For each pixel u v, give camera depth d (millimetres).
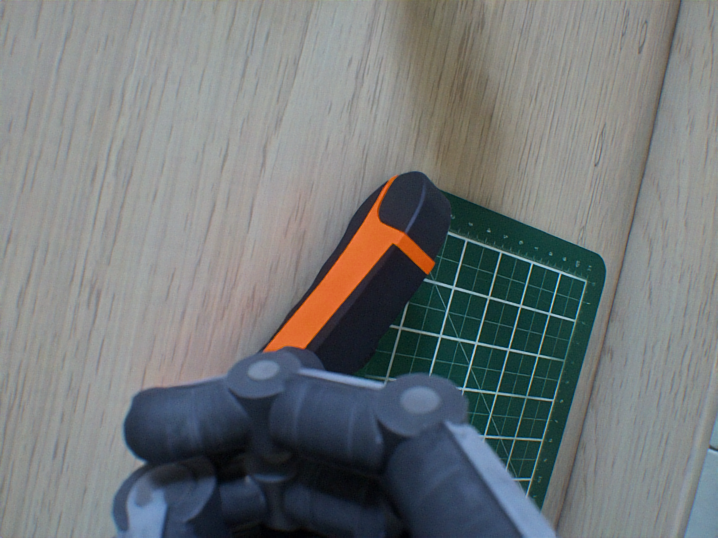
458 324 253
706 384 263
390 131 222
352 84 210
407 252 175
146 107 172
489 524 66
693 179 288
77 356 172
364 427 89
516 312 273
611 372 311
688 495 264
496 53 246
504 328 270
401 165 227
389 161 224
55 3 155
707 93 289
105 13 162
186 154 181
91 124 165
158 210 179
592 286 303
